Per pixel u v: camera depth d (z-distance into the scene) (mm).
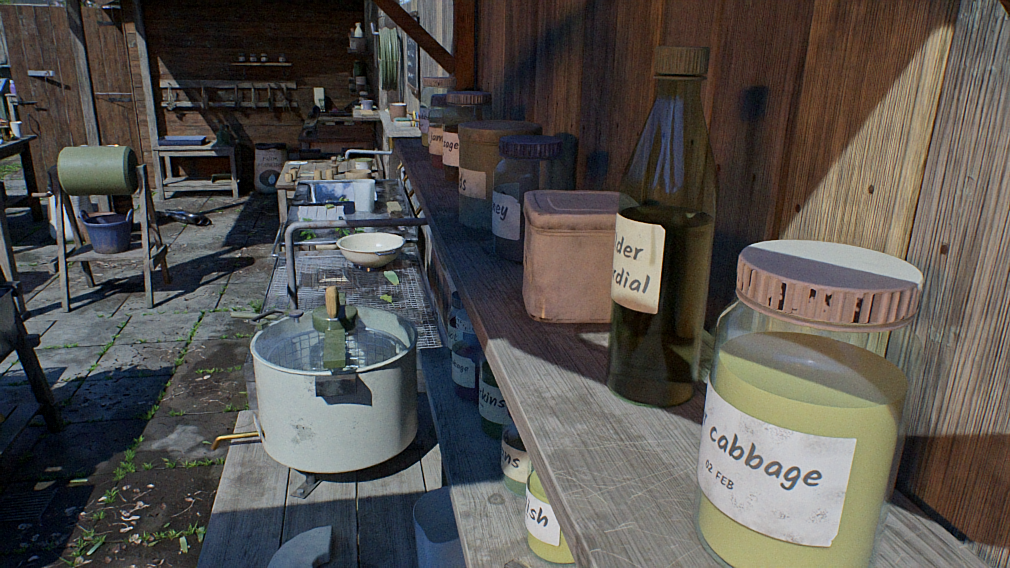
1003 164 353
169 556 2519
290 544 1364
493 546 810
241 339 4294
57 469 2998
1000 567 365
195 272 5452
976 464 377
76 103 7749
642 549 362
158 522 2691
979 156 367
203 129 8066
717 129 627
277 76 8046
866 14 441
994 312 362
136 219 6919
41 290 5029
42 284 5131
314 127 6476
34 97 7540
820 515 313
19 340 3103
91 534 2616
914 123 408
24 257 5716
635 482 417
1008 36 348
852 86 456
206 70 7880
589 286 637
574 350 590
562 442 456
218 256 5845
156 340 4254
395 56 3915
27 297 4881
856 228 458
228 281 5290
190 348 4158
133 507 2771
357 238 2965
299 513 1492
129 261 5674
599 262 630
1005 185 353
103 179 4531
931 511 408
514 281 753
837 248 343
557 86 1099
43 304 4764
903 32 412
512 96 1399
